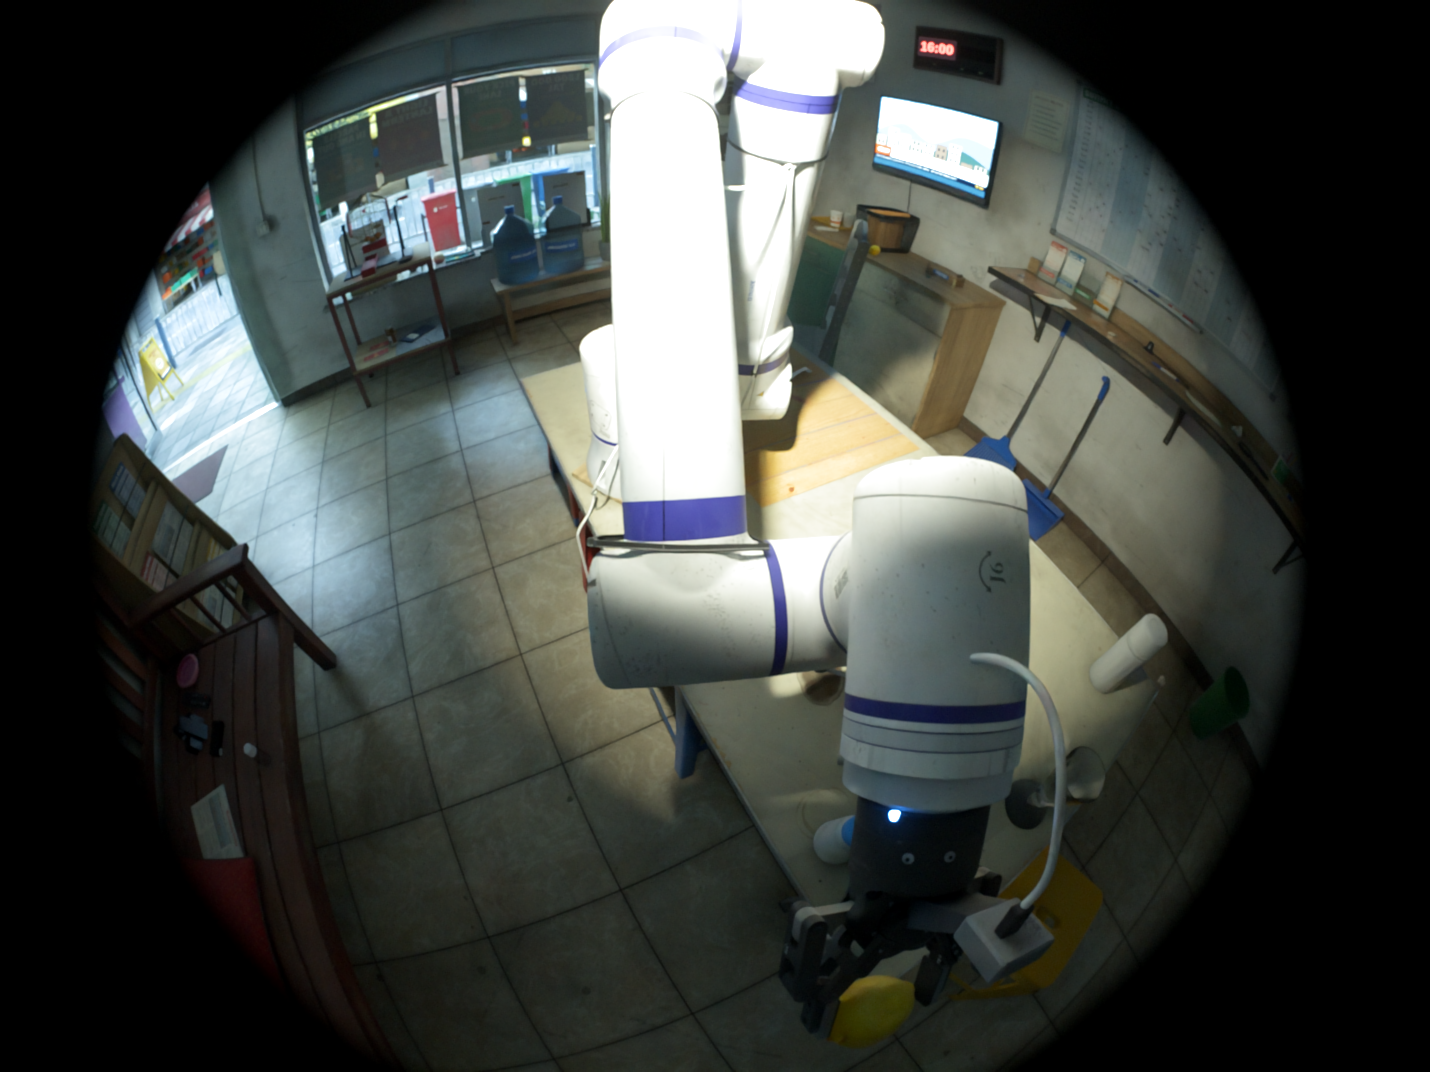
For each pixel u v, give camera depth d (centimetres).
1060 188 129.2
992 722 19.1
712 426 30.6
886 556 22.8
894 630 21.7
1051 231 144.3
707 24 25.9
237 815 75.9
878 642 22.4
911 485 22.3
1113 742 62.5
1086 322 129.6
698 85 27.6
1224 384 101.1
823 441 109.8
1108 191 108.6
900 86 162.3
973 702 19.3
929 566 21.1
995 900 16.9
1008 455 204.5
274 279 199.0
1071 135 106.0
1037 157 129.1
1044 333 174.9
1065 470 192.4
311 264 209.3
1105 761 60.5
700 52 25.9
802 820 59.1
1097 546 186.2
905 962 45.2
